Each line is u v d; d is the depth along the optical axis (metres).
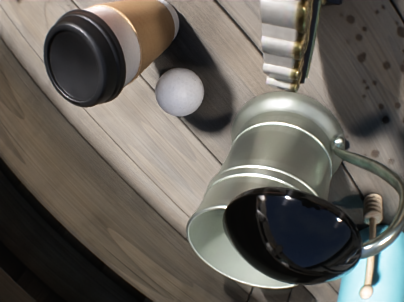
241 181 0.168
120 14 0.164
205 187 0.342
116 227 0.368
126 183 0.407
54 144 0.355
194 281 0.411
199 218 0.199
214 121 0.278
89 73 0.160
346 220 0.108
